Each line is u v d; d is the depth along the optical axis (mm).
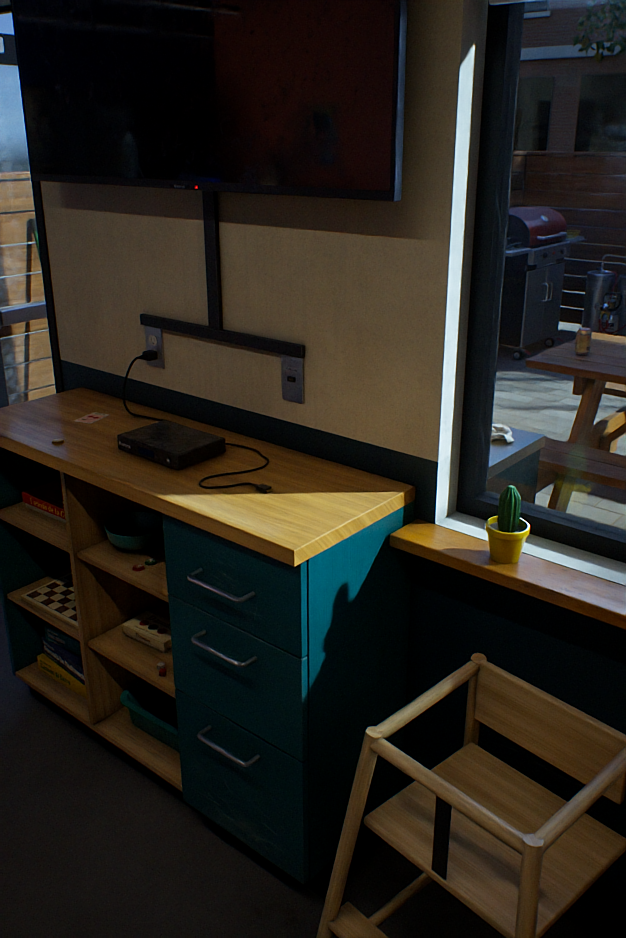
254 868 2147
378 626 1956
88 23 2059
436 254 1736
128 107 2050
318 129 1710
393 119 1594
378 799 2160
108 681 2489
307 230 1935
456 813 1622
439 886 2094
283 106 1751
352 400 1990
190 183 1987
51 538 2365
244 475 1997
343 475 1995
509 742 1973
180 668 2054
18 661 2731
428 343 1809
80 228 2478
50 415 2423
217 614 1894
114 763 2505
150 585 2118
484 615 1916
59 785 2422
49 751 2555
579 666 1791
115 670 2500
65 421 2372
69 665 2612
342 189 1714
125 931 1979
